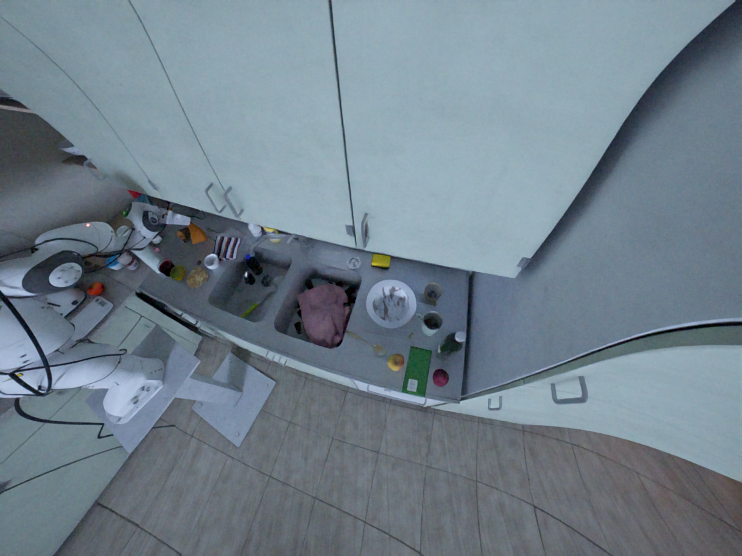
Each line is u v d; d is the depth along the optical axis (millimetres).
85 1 384
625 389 352
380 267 1227
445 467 1216
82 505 1094
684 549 1079
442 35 306
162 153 667
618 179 329
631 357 258
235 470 1219
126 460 1260
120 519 1141
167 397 840
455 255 630
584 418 655
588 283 361
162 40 404
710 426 349
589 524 1082
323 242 1344
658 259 244
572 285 406
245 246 1349
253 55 392
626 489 1150
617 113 297
